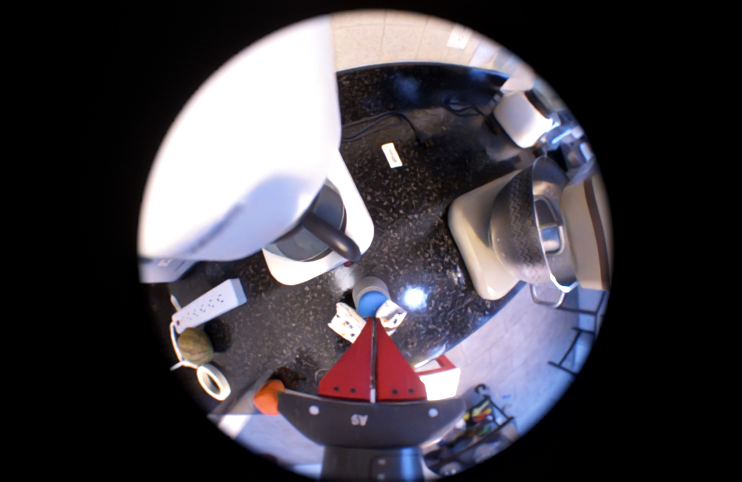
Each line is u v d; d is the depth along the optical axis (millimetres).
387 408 83
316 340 292
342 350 295
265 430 961
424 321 311
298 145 53
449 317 316
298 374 281
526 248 166
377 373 117
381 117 338
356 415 77
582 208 75
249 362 271
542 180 207
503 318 1277
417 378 111
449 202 335
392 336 304
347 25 133
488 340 1248
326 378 106
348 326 278
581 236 83
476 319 320
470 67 285
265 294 291
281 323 289
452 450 866
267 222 70
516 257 190
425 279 318
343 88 285
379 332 164
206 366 237
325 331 296
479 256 294
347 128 333
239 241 64
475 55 241
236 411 243
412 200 329
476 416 957
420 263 320
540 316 1324
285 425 1006
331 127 72
